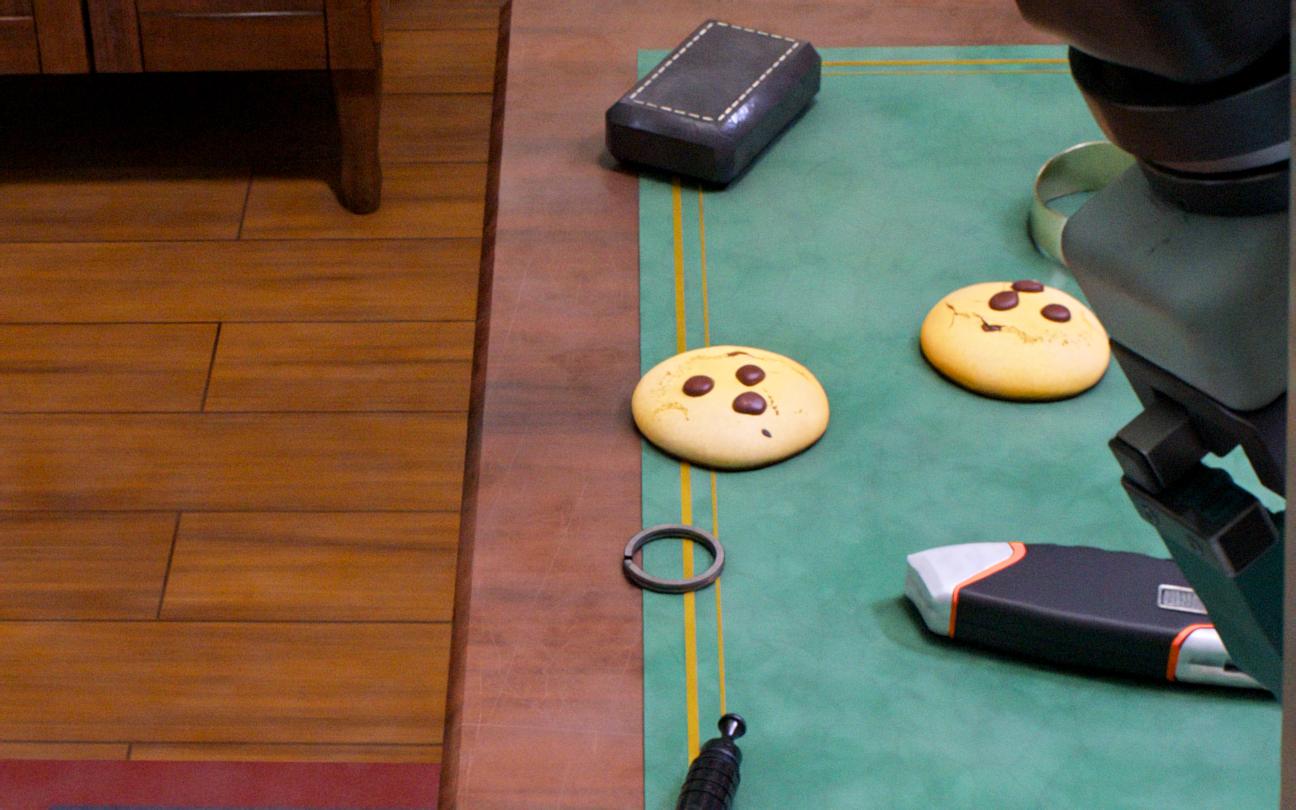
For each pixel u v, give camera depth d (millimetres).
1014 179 1036
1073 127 1065
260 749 1960
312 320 2405
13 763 1962
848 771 781
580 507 888
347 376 2332
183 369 2355
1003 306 933
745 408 896
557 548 872
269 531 2165
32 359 2380
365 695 2001
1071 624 800
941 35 1133
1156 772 773
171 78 2779
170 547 2155
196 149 2659
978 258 993
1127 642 796
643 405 914
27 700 2018
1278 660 519
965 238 1004
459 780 788
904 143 1062
